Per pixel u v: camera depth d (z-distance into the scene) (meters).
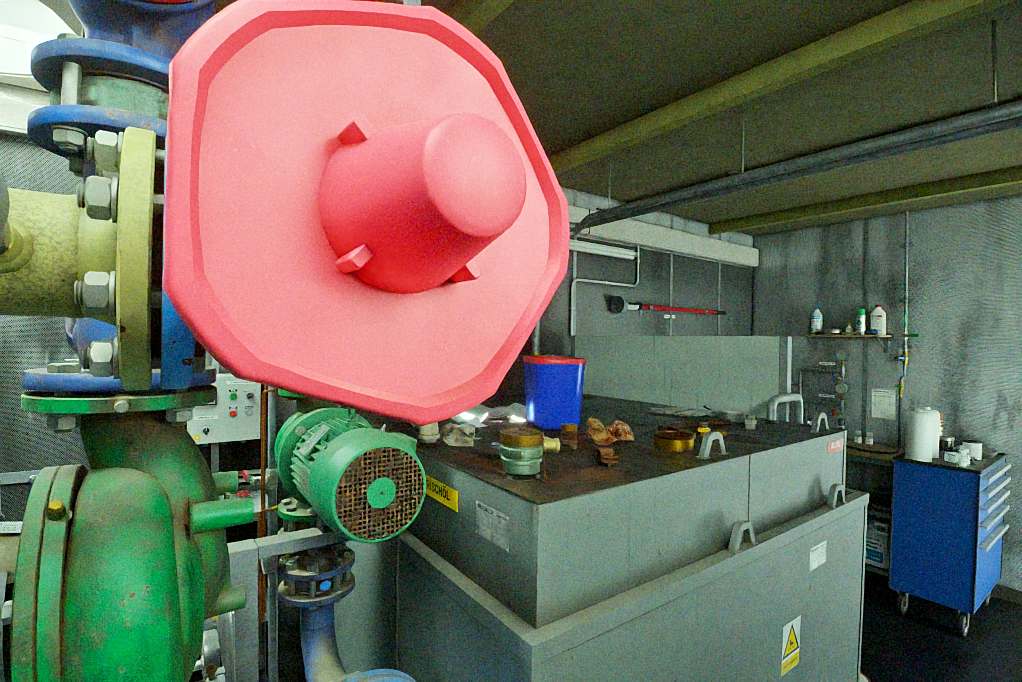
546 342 3.087
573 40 1.596
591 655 0.961
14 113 1.628
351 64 0.206
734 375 2.230
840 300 3.904
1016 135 2.192
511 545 1.021
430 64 0.227
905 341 3.505
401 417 0.217
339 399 0.201
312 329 0.199
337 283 0.206
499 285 0.252
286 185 0.193
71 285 0.331
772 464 1.473
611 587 1.072
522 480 1.095
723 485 1.320
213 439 1.953
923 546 2.803
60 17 1.255
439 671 1.158
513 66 1.758
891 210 3.525
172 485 0.541
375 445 0.969
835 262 3.935
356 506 0.948
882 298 3.669
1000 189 2.968
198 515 0.544
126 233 0.301
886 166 2.652
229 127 0.180
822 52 1.543
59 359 1.755
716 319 4.163
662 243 3.641
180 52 0.168
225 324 0.175
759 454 1.428
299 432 1.190
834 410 3.931
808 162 1.787
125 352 0.322
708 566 1.184
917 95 1.876
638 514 1.120
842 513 1.634
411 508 1.072
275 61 0.189
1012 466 3.066
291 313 0.194
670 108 2.013
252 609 1.053
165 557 0.485
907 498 2.873
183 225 0.168
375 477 1.009
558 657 0.911
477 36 1.582
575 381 1.696
